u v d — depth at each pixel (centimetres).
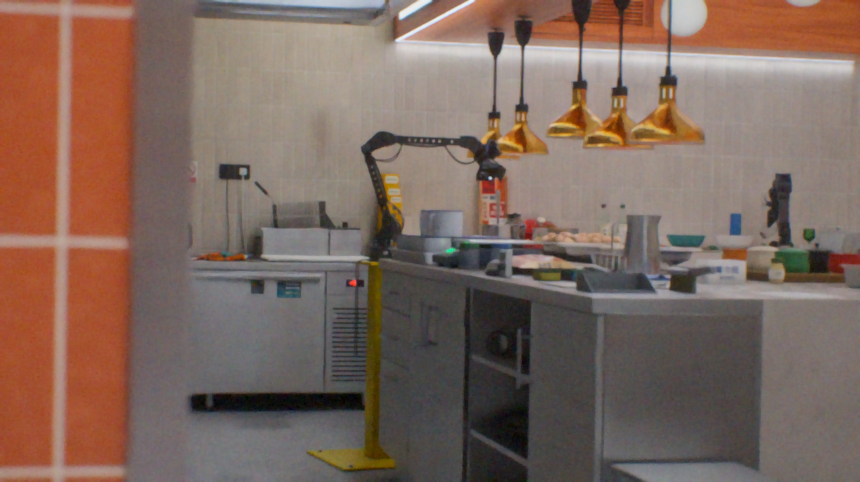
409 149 903.3
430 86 905.4
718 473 348.7
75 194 138.8
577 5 683.1
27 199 137.9
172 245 140.1
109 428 139.9
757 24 902.3
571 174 925.9
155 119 139.5
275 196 886.4
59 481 139.0
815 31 910.6
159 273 139.9
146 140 139.4
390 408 605.6
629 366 364.8
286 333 816.8
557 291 389.2
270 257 815.4
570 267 486.4
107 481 140.0
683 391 368.0
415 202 904.8
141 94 139.2
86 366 139.4
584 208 928.1
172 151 139.9
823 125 962.0
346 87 894.3
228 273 809.3
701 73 943.1
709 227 946.3
